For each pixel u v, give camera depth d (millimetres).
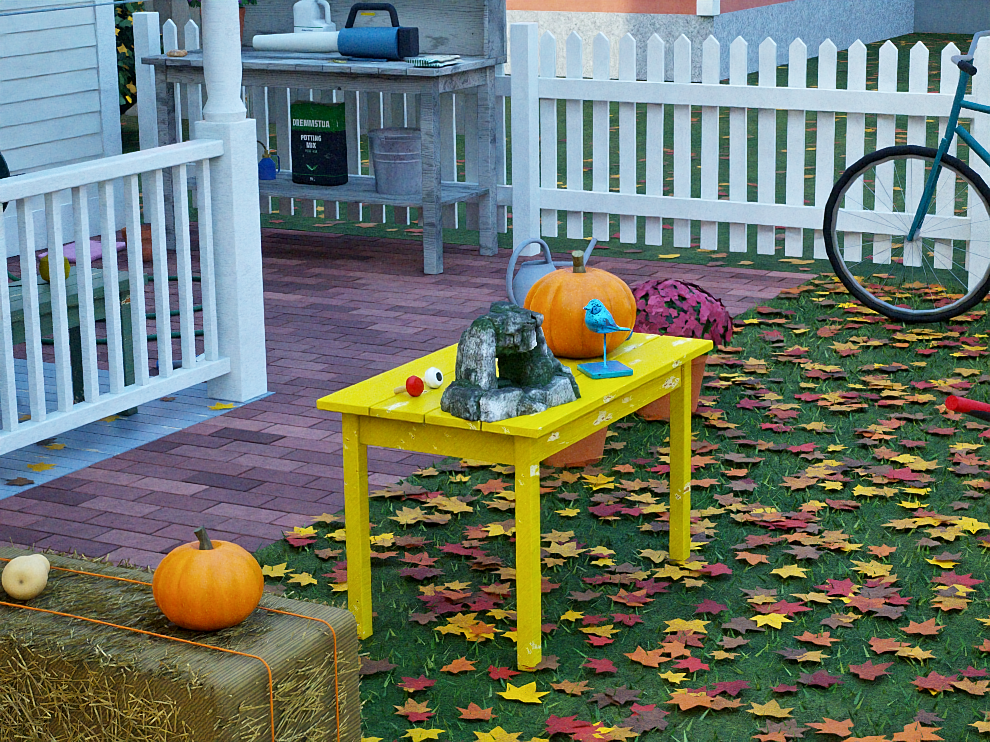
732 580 5116
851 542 5381
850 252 8666
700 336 6432
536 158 9201
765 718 4303
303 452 6275
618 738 4184
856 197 8602
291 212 9981
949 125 7468
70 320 6424
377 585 5121
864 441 6227
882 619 4843
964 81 7386
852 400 6720
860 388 6906
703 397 6770
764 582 5099
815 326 7808
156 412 6748
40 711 3820
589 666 4531
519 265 9049
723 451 6210
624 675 4539
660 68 8900
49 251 6080
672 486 5185
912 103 8361
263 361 6932
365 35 8952
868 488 5774
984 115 8140
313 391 6983
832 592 4987
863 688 4448
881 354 7363
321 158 9307
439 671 4577
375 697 4441
